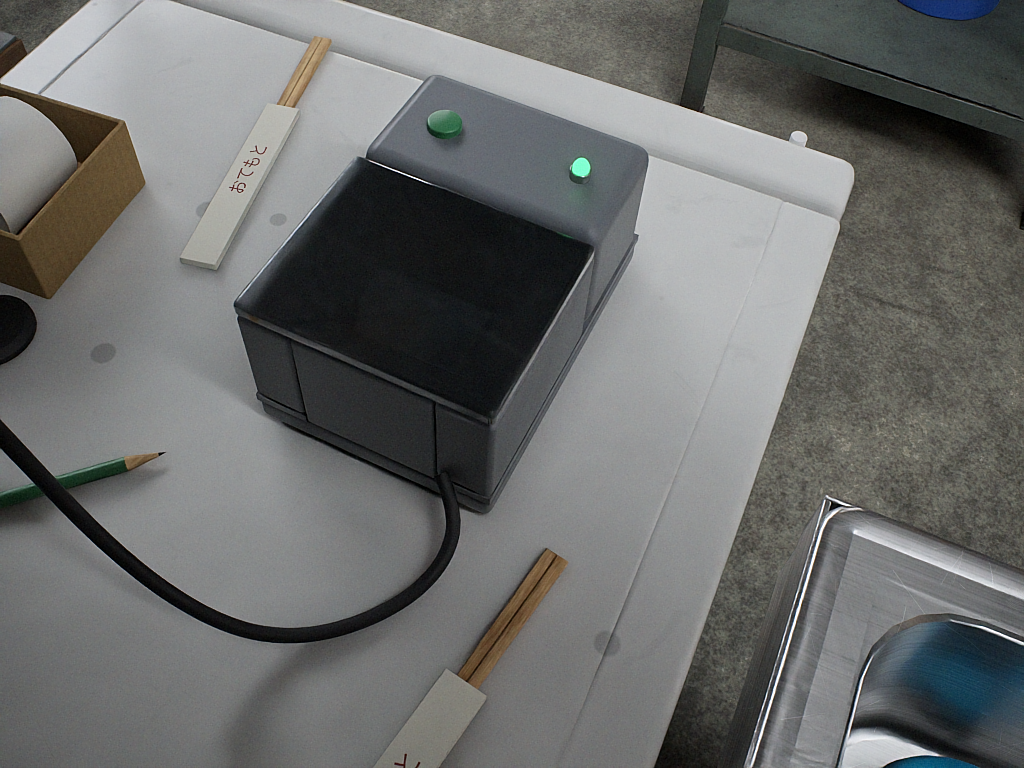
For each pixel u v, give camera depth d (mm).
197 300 581
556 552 501
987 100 1733
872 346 1701
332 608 479
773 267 614
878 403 1635
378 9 2165
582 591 490
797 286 607
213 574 486
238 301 582
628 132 686
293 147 655
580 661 470
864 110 2048
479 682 458
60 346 558
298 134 663
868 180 1931
